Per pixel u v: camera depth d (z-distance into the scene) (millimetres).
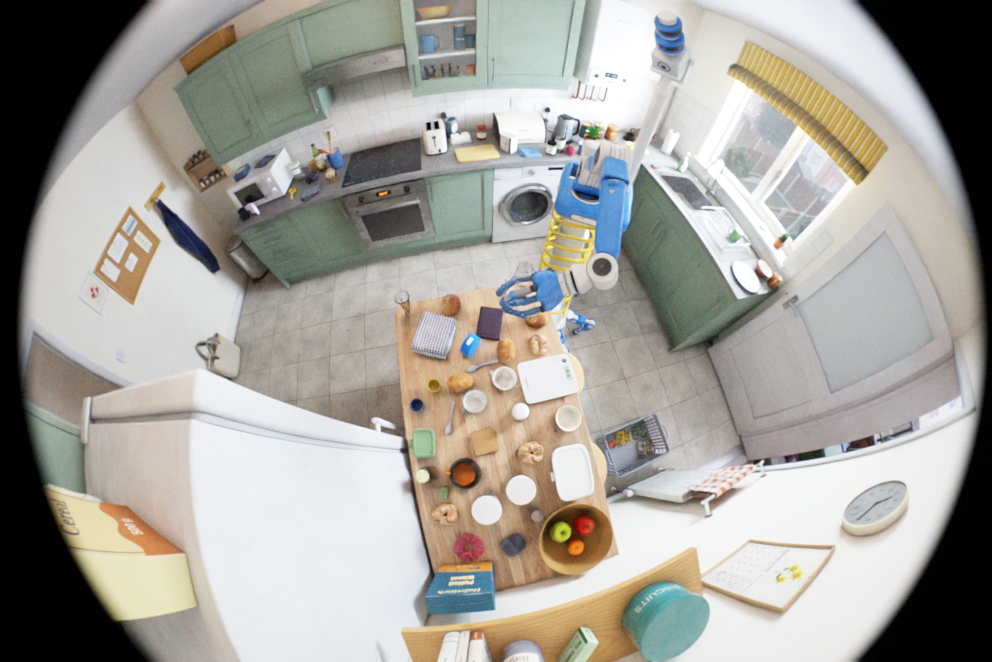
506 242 2595
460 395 1067
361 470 574
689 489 1009
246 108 950
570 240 1420
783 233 1310
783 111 832
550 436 1012
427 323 1120
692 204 1947
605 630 321
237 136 1081
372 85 1402
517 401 1066
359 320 2189
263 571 181
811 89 555
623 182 580
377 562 472
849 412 816
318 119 1294
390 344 2111
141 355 889
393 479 762
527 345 1168
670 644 231
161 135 743
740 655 137
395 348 2098
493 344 1164
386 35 966
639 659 260
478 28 1036
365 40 951
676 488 1148
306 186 1648
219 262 1874
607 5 909
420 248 2457
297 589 218
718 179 1713
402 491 806
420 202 1884
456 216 2157
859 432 717
